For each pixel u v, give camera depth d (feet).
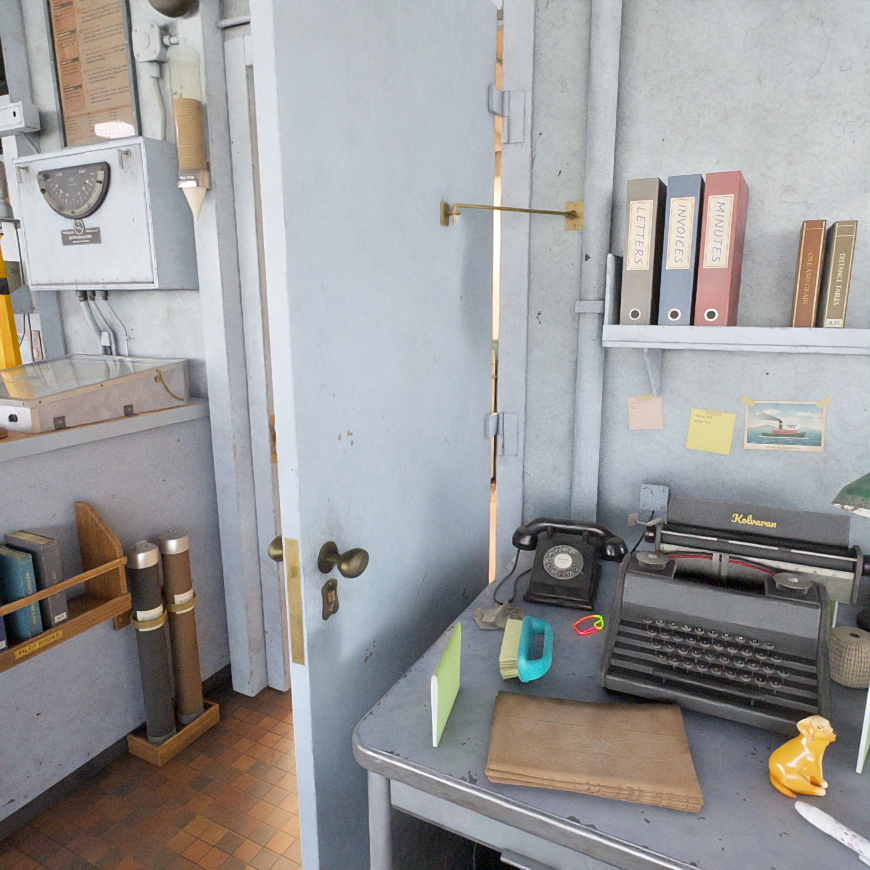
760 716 2.787
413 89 3.645
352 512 3.480
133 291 7.013
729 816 2.384
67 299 7.555
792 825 2.342
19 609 4.724
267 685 7.233
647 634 3.277
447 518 4.608
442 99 3.964
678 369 4.585
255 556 6.852
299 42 2.764
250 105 5.845
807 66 3.906
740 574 3.433
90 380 5.821
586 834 2.330
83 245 6.365
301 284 2.924
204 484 6.741
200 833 5.248
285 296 2.854
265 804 5.542
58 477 5.304
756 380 4.368
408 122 3.629
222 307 6.118
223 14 5.776
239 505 6.565
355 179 3.223
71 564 5.479
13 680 5.124
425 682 3.220
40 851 5.087
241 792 5.678
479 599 4.091
